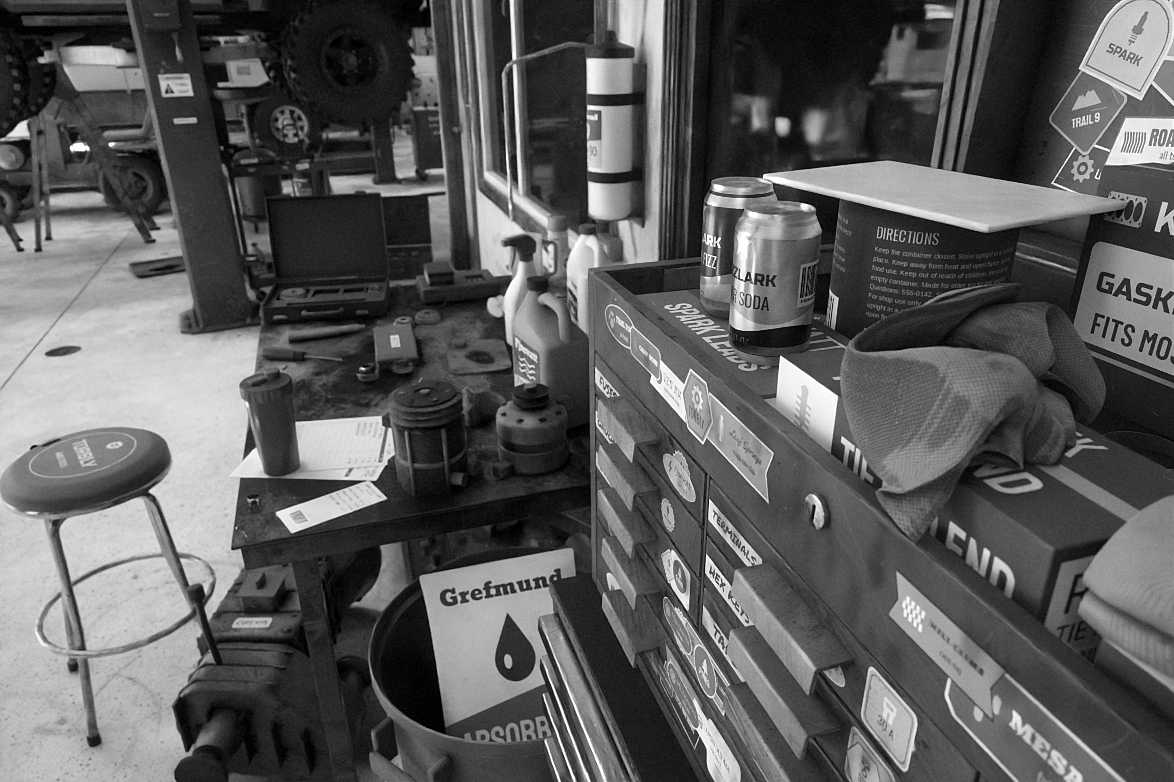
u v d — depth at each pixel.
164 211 7.975
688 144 1.982
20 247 6.580
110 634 2.417
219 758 1.751
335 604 2.238
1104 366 0.709
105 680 2.246
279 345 2.126
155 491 3.159
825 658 0.477
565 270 2.654
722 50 1.909
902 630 0.427
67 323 4.972
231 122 9.203
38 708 2.156
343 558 2.292
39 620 2.072
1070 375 0.507
